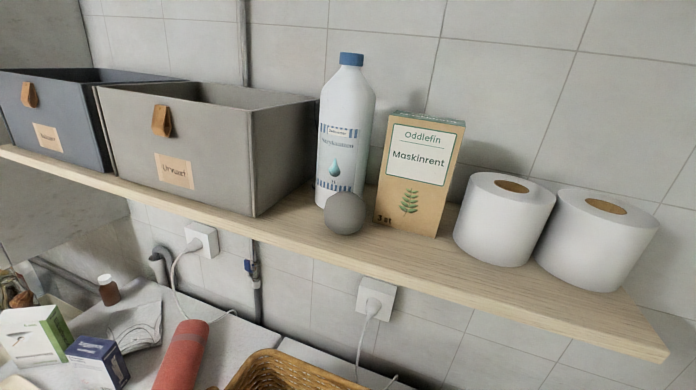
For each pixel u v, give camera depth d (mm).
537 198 361
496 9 423
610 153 444
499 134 488
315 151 578
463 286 342
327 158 438
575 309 324
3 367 685
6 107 547
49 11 633
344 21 501
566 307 326
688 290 479
